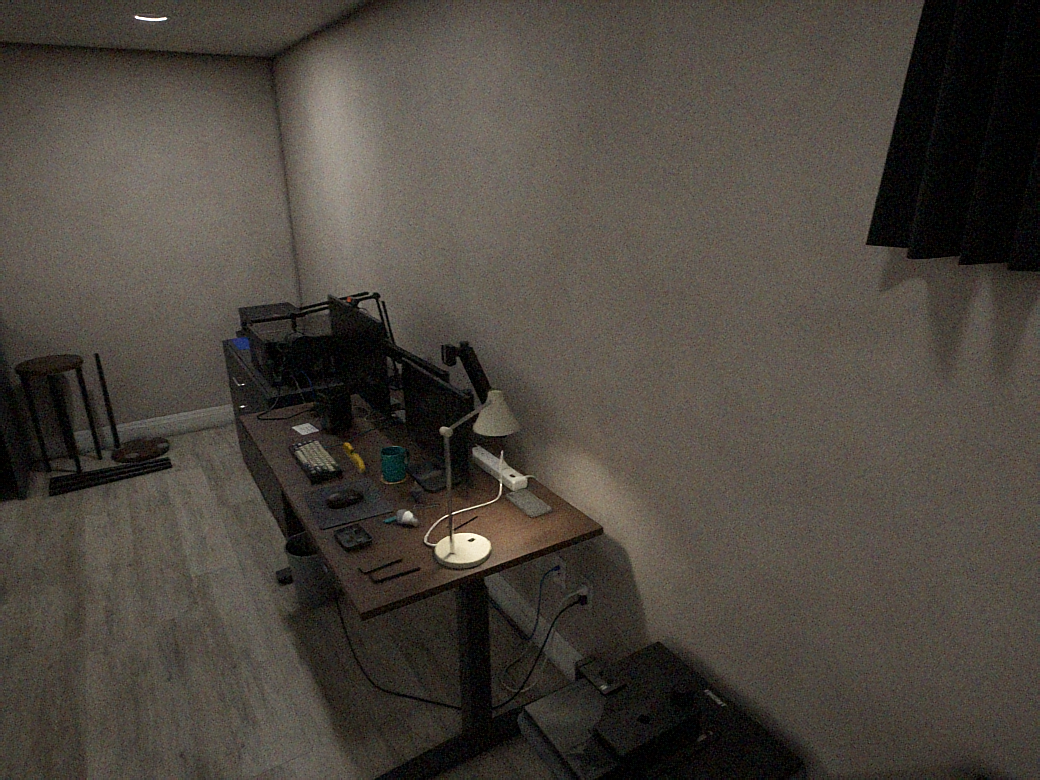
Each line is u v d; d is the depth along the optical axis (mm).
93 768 2049
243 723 2205
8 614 2756
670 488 1733
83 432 4265
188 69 4021
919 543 1188
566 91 1793
